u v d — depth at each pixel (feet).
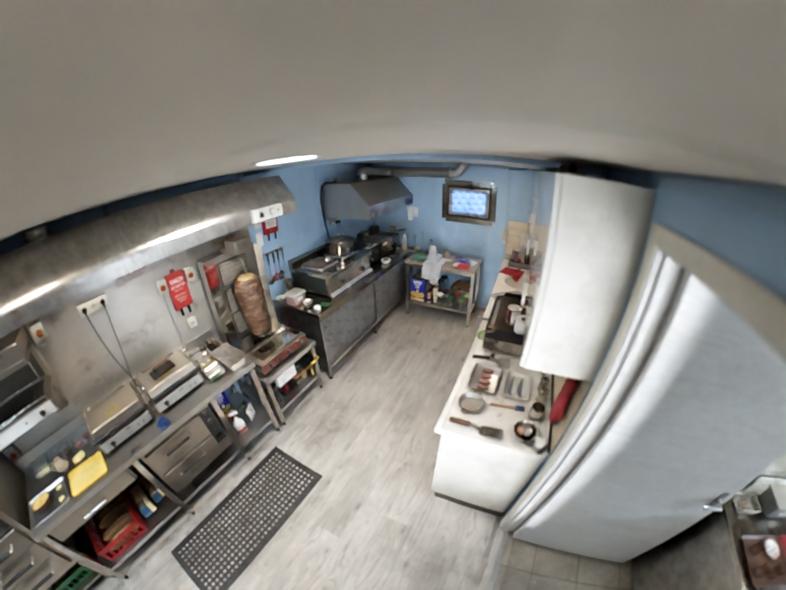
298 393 8.118
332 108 0.708
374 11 0.207
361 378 9.678
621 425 2.319
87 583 1.924
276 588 3.485
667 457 2.080
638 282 1.995
